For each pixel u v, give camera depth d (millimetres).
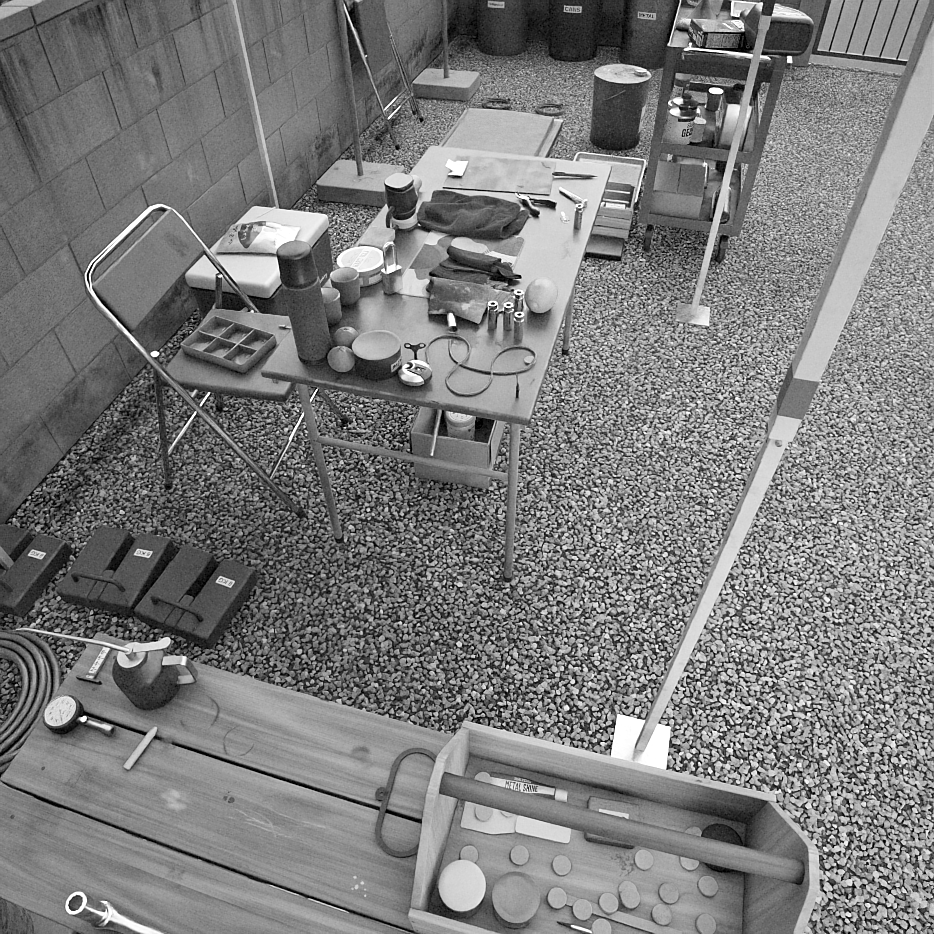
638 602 1935
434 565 2025
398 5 4181
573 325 2788
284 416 2457
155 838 962
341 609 1928
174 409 2480
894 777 1597
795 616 1895
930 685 1744
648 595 1943
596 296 2919
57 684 1760
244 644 1863
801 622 1881
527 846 943
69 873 929
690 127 2730
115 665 1055
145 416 2466
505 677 1792
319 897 913
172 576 1931
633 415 2436
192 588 1924
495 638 1867
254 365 1921
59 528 2133
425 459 1705
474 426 2213
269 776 1022
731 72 2596
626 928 874
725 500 2174
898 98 585
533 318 1635
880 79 4699
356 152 3417
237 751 1046
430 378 1473
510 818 966
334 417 2449
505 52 4961
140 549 1994
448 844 946
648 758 1634
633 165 3731
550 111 4269
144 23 2263
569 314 2519
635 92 3636
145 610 1858
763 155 3836
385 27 3771
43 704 1722
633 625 1883
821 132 4067
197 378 1888
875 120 4197
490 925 879
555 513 2144
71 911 830
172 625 1829
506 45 4925
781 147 3909
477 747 998
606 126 3788
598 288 2954
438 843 868
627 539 2080
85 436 2403
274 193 2944
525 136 3838
